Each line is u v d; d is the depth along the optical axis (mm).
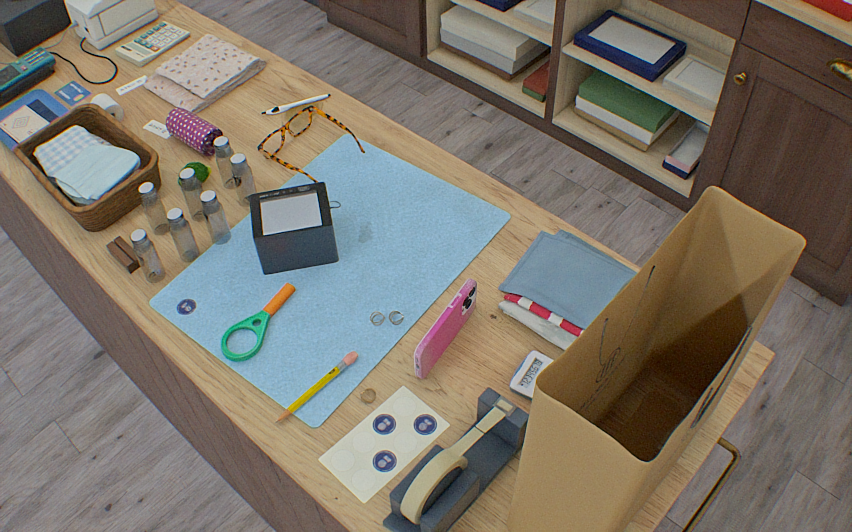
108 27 1600
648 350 1028
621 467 616
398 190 1293
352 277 1175
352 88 2934
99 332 1877
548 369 656
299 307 1142
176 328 1125
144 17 1661
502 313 1127
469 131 2748
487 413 960
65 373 2130
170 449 1972
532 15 2471
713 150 2181
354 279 1173
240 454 1329
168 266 1204
